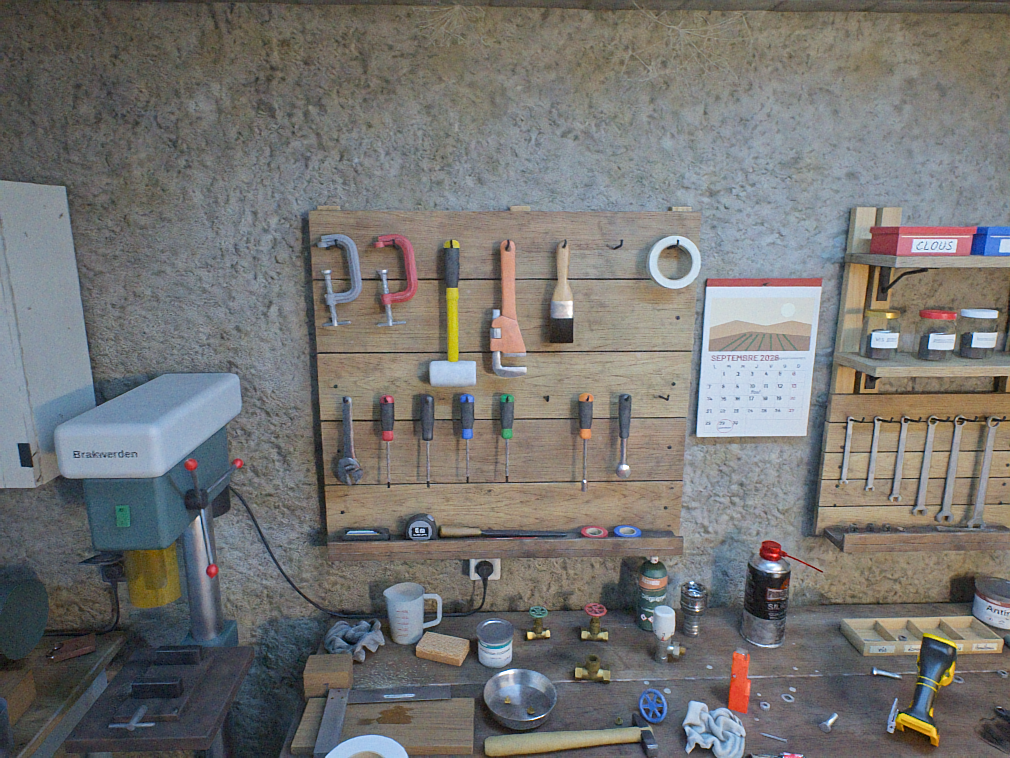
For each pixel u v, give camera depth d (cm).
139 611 166.2
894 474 159.8
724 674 145.2
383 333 147.3
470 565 161.2
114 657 169.0
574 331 148.9
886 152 147.6
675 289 147.6
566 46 140.6
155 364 152.5
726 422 158.4
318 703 133.3
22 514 159.2
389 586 166.7
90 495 115.7
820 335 156.8
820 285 152.3
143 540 118.0
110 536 117.6
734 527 167.8
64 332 141.1
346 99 141.0
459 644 150.8
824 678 144.0
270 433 158.0
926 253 134.3
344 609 168.0
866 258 140.8
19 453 130.1
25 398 129.0
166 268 147.6
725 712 129.8
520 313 147.5
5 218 123.4
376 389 150.1
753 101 144.1
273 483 159.8
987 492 161.8
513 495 157.3
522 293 146.5
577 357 150.2
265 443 158.2
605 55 141.8
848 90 144.2
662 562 168.2
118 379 153.0
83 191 142.9
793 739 126.8
